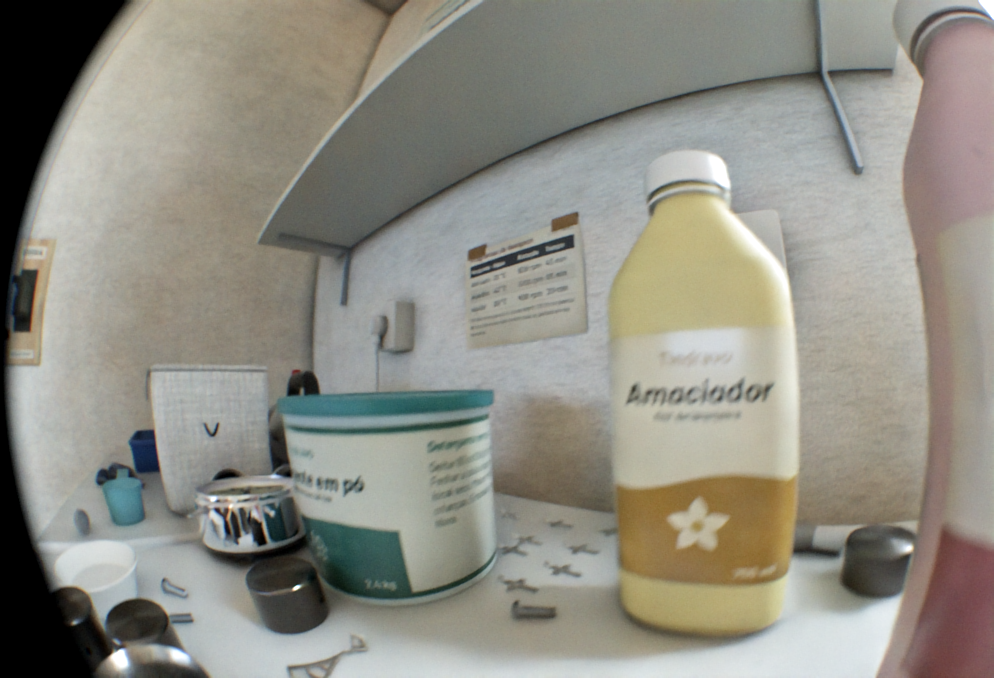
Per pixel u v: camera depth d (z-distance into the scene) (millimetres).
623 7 240
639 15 250
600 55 309
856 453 299
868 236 292
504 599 182
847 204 301
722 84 350
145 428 376
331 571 153
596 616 167
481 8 223
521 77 334
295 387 439
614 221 421
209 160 489
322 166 412
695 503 144
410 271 612
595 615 168
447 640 137
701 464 143
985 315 50
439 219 577
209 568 124
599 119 433
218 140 496
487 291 511
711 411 142
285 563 133
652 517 151
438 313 566
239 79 480
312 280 866
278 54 568
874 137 279
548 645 142
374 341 560
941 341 69
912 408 273
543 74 333
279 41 547
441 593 174
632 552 156
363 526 155
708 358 143
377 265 677
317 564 159
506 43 277
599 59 315
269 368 742
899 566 133
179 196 429
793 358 140
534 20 250
